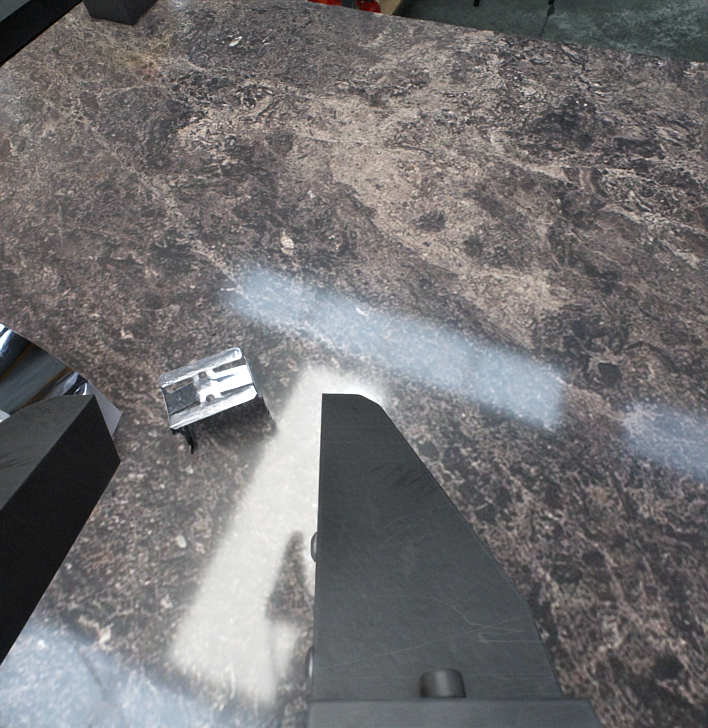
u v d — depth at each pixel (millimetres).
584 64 513
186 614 270
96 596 276
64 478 98
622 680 249
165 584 278
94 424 111
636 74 501
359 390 334
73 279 390
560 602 267
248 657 259
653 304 361
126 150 467
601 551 279
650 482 297
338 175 440
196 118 489
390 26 562
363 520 80
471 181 431
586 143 452
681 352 341
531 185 427
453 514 81
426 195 424
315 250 397
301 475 306
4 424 101
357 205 421
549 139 456
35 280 391
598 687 248
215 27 572
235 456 314
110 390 340
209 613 270
